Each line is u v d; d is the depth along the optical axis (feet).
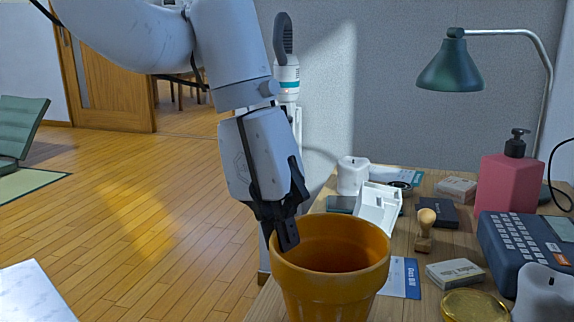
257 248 6.629
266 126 1.519
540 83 4.031
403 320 1.786
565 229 2.152
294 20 4.520
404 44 4.275
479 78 2.504
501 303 1.825
